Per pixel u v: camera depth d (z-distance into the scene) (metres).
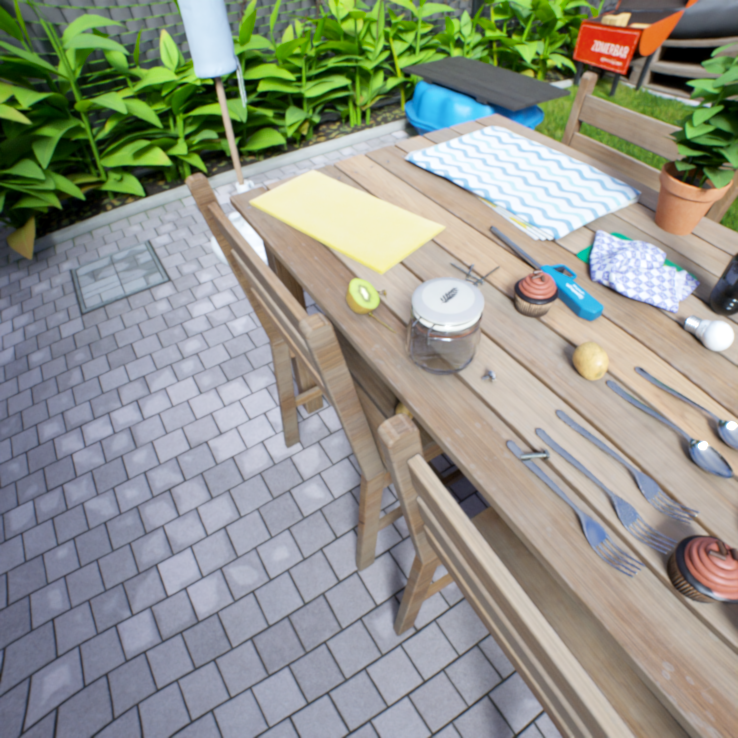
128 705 1.000
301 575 1.192
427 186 1.008
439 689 1.007
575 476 0.541
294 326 0.678
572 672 0.332
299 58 2.566
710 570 0.409
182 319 1.869
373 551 1.138
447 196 0.976
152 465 1.426
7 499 1.357
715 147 0.733
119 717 0.988
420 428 0.937
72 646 1.083
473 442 0.576
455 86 2.532
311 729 0.963
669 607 0.437
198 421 1.530
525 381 0.637
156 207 2.493
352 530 1.264
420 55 2.975
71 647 1.082
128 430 1.516
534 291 0.689
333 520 1.284
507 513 0.516
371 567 1.197
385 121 3.069
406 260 0.835
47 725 0.995
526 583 0.735
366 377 1.034
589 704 0.318
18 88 1.983
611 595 0.450
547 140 1.146
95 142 2.334
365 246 0.861
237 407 1.560
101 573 1.210
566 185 0.971
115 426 1.530
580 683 0.326
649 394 0.613
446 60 2.881
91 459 1.448
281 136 2.624
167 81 2.247
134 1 2.214
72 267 2.157
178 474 1.401
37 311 1.955
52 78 2.227
